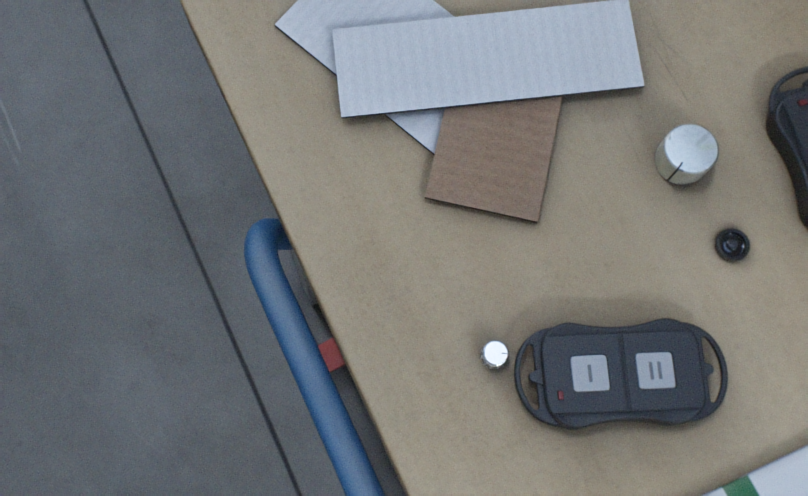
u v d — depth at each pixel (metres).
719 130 0.684
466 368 0.645
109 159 1.580
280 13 0.711
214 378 1.490
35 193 1.567
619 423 0.635
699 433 0.633
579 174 0.677
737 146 0.681
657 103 0.689
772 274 0.658
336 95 0.694
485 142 0.676
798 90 0.676
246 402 1.480
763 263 0.660
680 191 0.673
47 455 1.465
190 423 1.473
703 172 0.652
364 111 0.680
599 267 0.661
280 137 0.687
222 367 1.494
